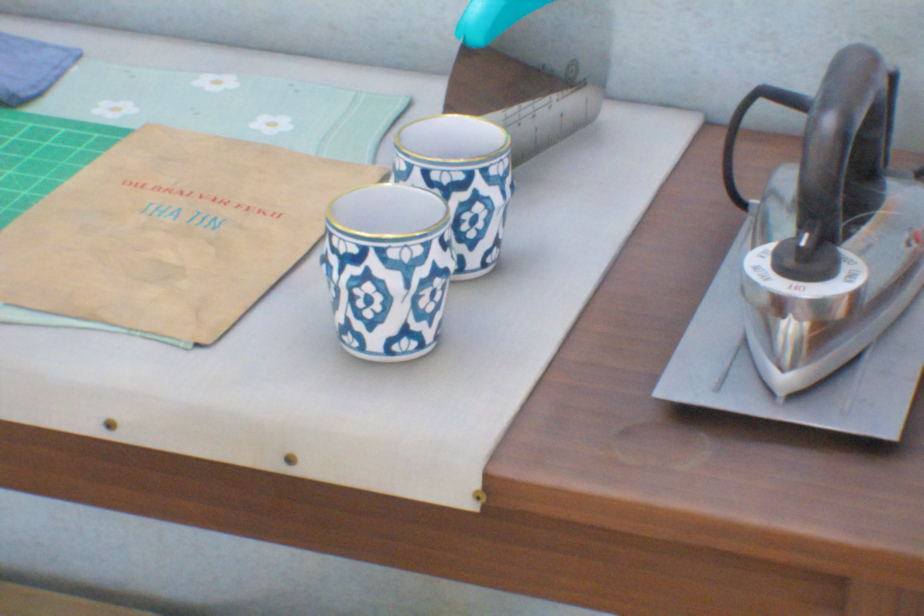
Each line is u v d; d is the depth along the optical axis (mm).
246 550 1952
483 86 1449
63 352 1278
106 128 1554
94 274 1358
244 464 1236
